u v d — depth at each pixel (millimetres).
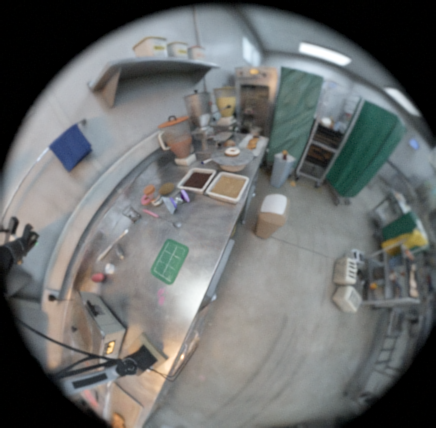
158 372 206
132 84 220
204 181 609
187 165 730
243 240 1417
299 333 850
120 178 477
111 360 112
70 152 163
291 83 590
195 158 758
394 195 706
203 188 555
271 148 1559
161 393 263
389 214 1357
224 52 413
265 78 665
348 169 1071
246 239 1420
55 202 186
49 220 170
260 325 962
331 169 1421
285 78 557
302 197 1676
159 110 487
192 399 486
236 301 1106
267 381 602
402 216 547
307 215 1513
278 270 1216
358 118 514
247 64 849
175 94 492
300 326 888
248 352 825
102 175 379
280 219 930
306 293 1052
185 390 562
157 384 184
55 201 185
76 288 312
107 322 252
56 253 203
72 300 271
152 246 477
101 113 207
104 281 400
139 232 516
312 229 1405
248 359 782
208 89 704
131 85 221
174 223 508
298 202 1631
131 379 171
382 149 436
